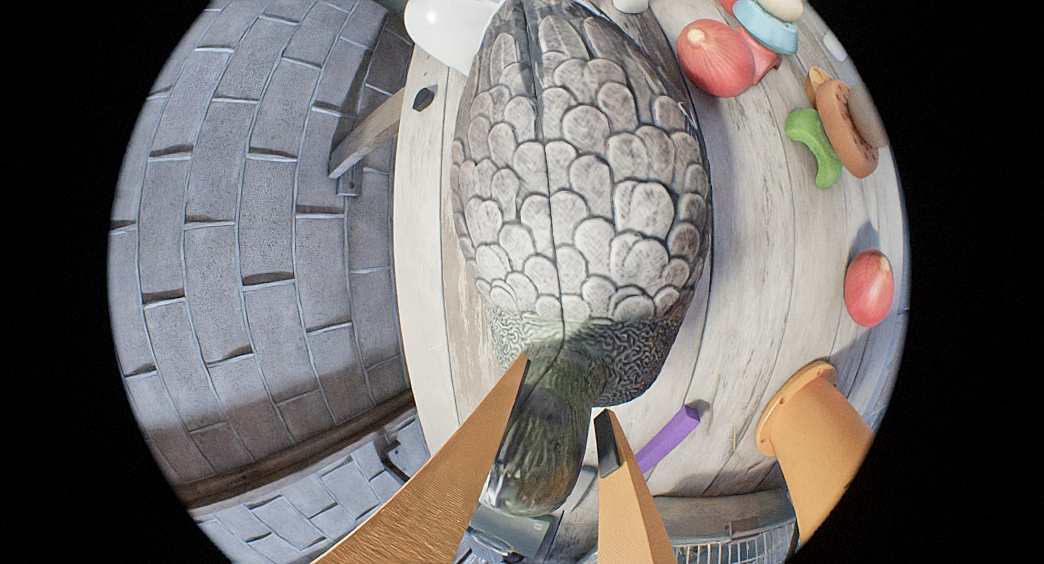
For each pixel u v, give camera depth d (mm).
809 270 82
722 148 119
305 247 561
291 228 508
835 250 57
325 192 603
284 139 421
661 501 145
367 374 759
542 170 87
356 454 640
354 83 584
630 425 182
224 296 304
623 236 80
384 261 858
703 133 125
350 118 618
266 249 436
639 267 83
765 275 112
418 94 258
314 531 282
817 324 74
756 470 90
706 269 142
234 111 219
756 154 101
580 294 100
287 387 462
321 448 483
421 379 335
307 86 422
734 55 53
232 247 328
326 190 605
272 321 452
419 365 331
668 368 163
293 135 446
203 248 235
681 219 73
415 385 348
